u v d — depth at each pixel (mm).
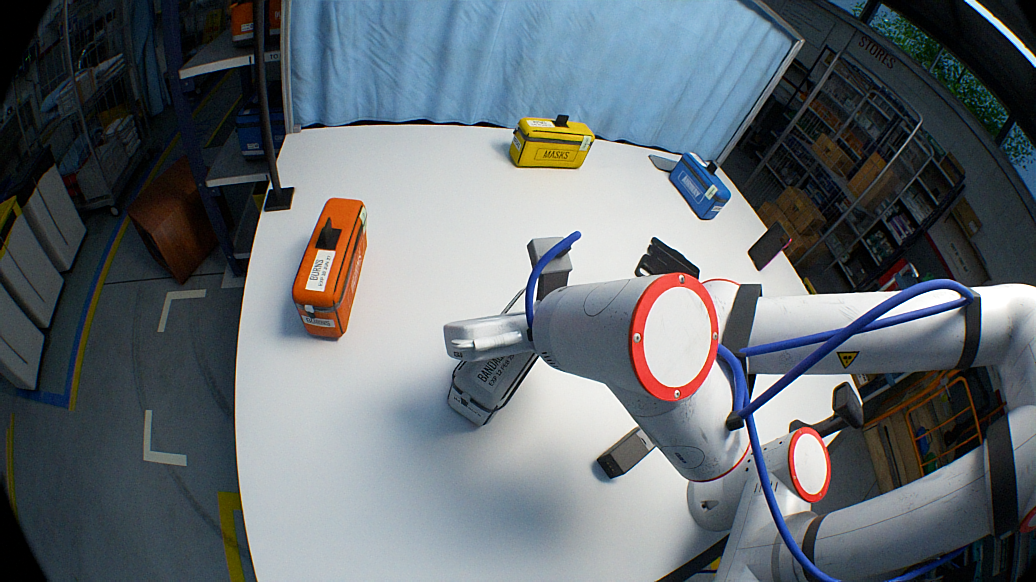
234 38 547
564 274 354
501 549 408
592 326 235
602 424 562
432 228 689
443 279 630
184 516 624
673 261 843
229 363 1000
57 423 392
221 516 701
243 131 798
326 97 718
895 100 1923
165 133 1439
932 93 1604
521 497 460
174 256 947
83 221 868
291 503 351
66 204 611
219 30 1768
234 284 1166
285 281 527
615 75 926
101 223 943
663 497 512
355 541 355
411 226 676
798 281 1053
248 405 399
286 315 496
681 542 470
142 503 544
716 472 252
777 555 269
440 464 456
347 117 796
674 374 210
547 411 549
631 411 252
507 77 861
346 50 640
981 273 1461
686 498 519
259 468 358
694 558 458
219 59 542
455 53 751
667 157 1209
